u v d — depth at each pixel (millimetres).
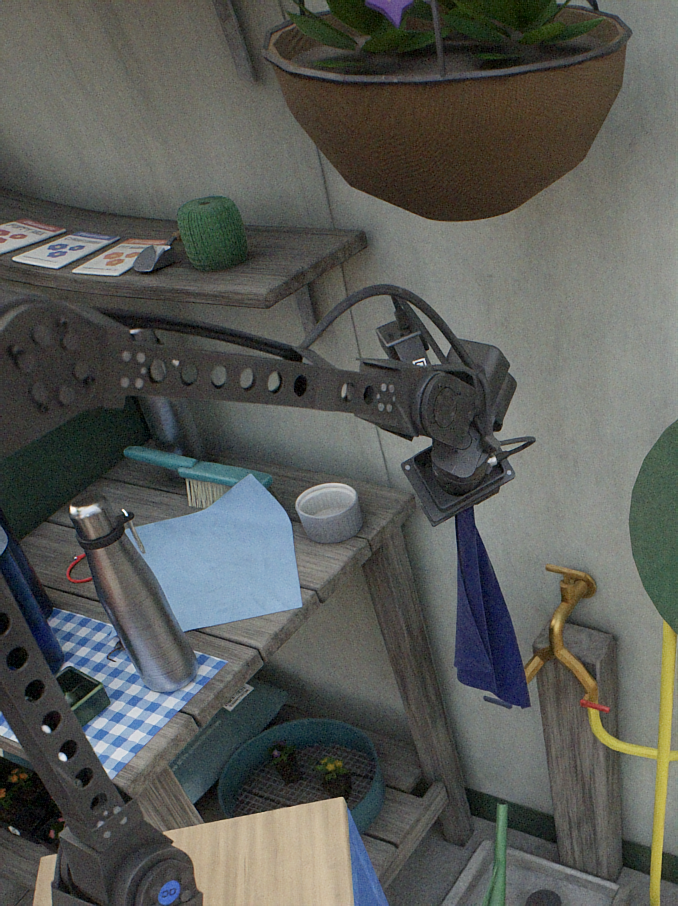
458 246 1077
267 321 1272
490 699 1417
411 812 1768
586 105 671
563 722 1549
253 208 1135
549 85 636
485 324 1146
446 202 721
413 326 906
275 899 875
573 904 1903
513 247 1052
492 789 1968
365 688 1875
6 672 534
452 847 2022
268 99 1017
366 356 1255
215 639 1175
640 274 1019
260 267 1026
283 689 2010
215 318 1303
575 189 970
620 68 695
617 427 1182
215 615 1204
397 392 765
